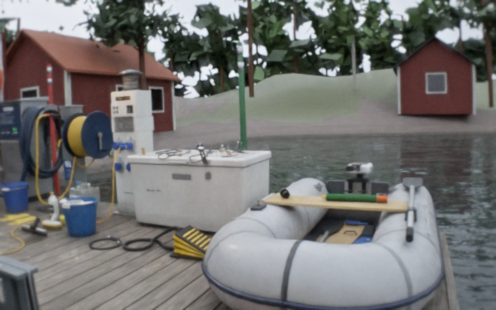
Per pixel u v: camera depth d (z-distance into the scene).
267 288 1.332
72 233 2.723
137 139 3.232
